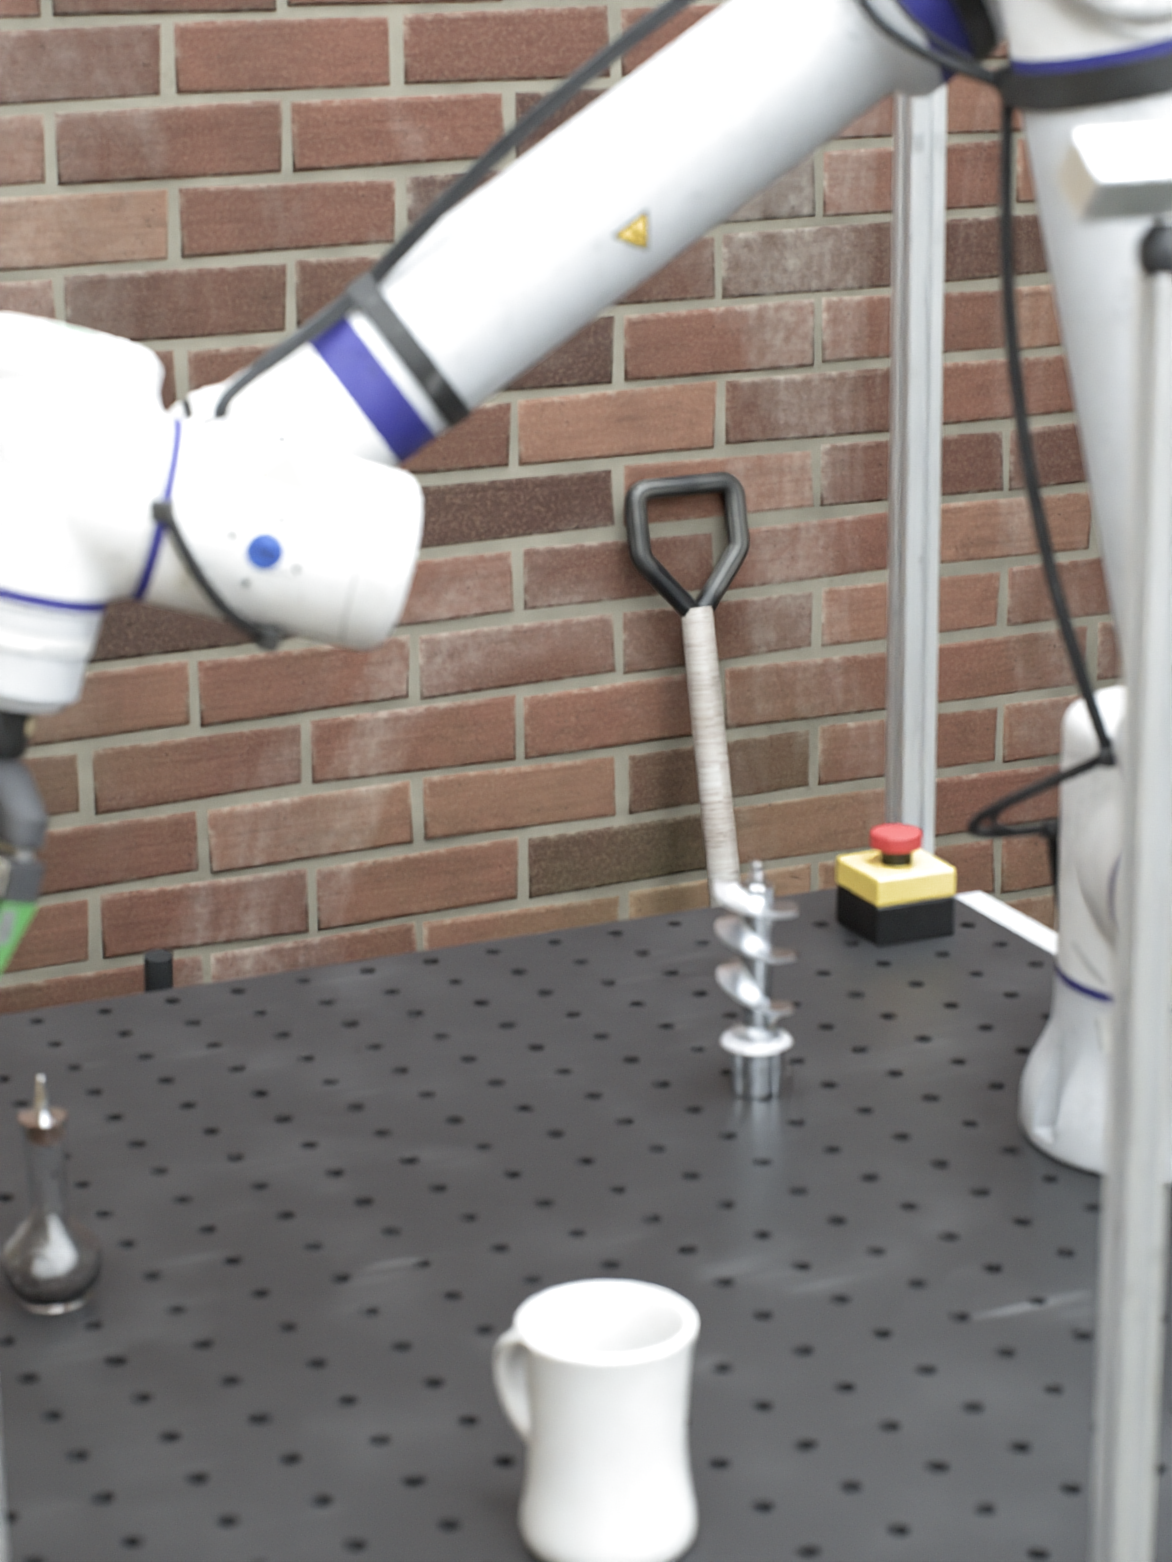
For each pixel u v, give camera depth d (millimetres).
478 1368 1874
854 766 3556
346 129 3151
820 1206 2085
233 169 3117
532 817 3415
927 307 2571
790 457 3434
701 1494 1731
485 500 3307
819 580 3485
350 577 1775
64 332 1754
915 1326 1919
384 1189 2119
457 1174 2141
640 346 3331
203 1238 2049
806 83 1892
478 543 3317
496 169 3226
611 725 3424
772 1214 2074
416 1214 2080
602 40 3234
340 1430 1804
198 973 3309
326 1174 2149
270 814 3296
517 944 2573
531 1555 1672
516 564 3340
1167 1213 2068
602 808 3446
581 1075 2305
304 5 3107
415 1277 1991
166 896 3273
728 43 1894
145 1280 1991
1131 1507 1496
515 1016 2419
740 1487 1737
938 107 2525
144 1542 1688
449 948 2565
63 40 3023
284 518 1761
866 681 3536
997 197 3454
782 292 3382
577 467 3340
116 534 1749
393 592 1783
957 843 3637
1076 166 1317
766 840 3536
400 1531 1697
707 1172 2139
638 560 3352
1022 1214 2069
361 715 3311
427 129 3184
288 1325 1933
